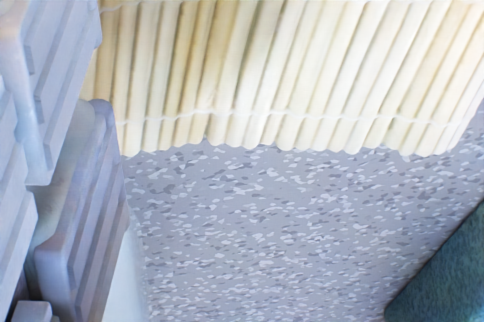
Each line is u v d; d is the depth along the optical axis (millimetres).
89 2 152
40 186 151
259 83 310
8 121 120
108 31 274
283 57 299
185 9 276
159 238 410
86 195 153
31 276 146
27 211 127
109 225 162
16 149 124
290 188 387
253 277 453
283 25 287
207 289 459
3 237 119
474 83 314
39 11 132
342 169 380
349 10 282
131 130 319
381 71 308
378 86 314
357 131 333
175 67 297
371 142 340
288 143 336
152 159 358
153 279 443
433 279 453
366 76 309
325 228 420
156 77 299
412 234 434
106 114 162
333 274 461
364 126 330
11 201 122
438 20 291
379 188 396
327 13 284
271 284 462
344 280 468
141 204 385
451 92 317
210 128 330
